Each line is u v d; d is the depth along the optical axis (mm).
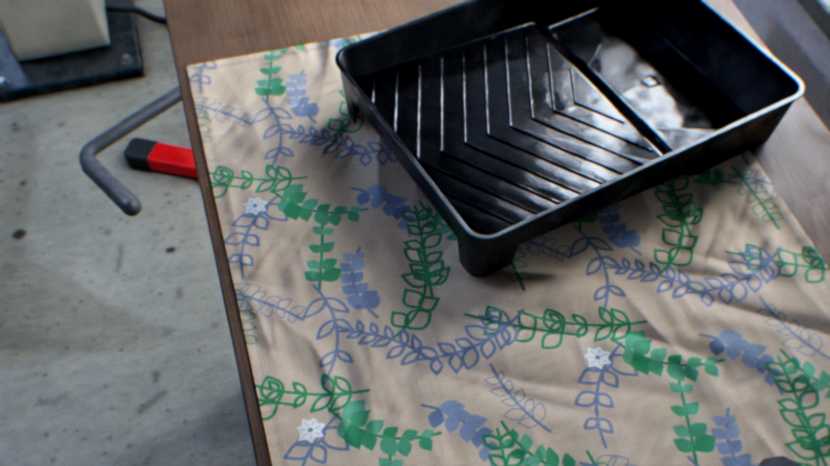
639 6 916
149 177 1963
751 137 795
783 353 701
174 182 1956
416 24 820
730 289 735
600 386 683
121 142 2020
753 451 654
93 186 1947
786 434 662
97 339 1731
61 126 2047
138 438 1615
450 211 696
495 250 706
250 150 816
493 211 741
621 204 785
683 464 648
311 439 656
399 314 718
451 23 841
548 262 749
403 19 921
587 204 727
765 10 1191
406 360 694
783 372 691
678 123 836
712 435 661
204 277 1816
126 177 1962
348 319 715
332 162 809
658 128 832
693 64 880
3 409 1645
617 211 780
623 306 724
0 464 1585
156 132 2039
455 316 718
